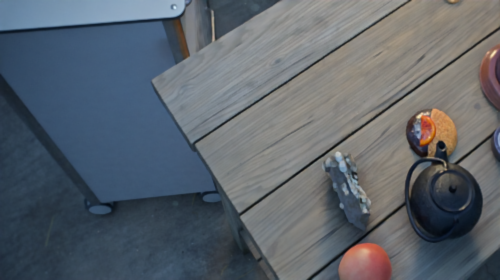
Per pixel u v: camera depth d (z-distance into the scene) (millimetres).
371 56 1083
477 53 1094
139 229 1808
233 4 2161
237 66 1065
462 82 1068
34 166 1879
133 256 1774
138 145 1478
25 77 1184
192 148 1018
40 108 1285
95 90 1252
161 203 1844
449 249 941
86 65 1175
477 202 897
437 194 891
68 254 1770
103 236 1796
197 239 1802
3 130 1926
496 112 1045
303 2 1127
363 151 1005
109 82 1234
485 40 1106
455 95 1056
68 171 1536
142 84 1255
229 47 1081
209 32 1708
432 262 932
